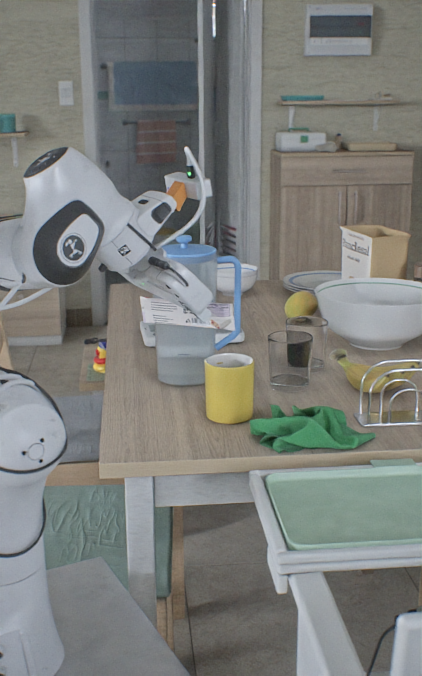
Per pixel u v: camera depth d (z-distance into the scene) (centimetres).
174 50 673.8
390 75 457.2
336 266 448.8
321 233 443.3
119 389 152.9
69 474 197.6
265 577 229.4
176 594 209.3
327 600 91.5
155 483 128.6
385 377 143.0
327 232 443.4
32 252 106.2
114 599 123.3
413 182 473.9
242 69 460.4
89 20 435.0
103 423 137.3
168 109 675.7
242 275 217.3
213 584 226.4
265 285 233.9
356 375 150.6
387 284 188.2
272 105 455.8
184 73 670.0
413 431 132.9
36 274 107.6
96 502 172.2
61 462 198.0
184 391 151.6
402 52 454.5
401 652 68.9
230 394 134.5
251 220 470.3
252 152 460.3
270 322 196.4
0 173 452.6
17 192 456.0
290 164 432.2
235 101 471.4
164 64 667.8
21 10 432.0
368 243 192.4
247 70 455.0
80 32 436.2
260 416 139.6
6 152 450.0
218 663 195.1
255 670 192.6
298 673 104.0
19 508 98.7
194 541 248.2
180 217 709.7
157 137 680.9
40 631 105.3
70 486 179.9
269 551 101.6
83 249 108.5
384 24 449.8
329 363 166.4
